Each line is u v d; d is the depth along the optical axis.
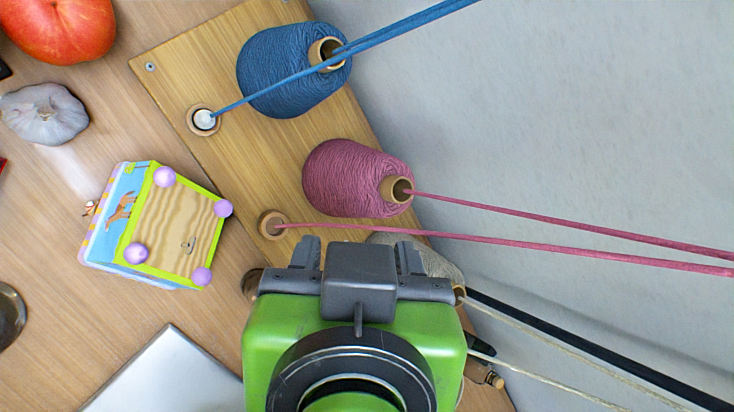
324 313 0.184
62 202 0.426
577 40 0.276
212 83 0.456
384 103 0.516
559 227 0.399
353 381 0.167
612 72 0.270
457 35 0.356
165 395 0.484
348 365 0.165
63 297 0.439
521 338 0.605
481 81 0.366
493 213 0.472
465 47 0.357
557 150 0.345
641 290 0.364
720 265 0.291
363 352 0.163
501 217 0.464
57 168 0.420
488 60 0.346
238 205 0.488
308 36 0.364
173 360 0.483
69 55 0.365
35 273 0.425
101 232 0.377
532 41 0.303
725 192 0.259
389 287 0.179
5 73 0.385
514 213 0.285
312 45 0.364
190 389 0.496
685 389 0.340
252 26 0.466
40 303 0.430
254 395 0.188
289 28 0.379
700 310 0.327
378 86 0.503
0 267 0.411
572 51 0.283
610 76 0.273
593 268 0.395
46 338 0.437
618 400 0.499
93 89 0.424
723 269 0.177
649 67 0.251
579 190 0.352
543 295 0.491
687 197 0.281
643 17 0.238
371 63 0.486
